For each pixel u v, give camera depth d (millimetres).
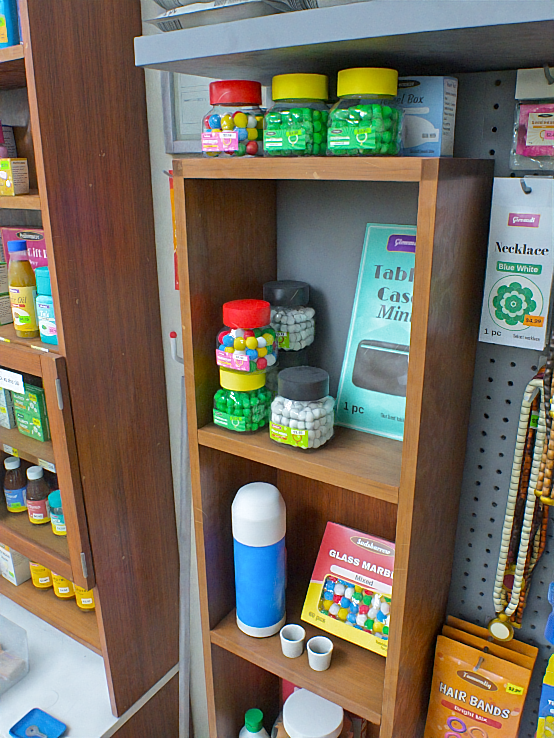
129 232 1025
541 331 685
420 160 561
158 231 1072
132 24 947
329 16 527
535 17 441
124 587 1172
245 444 786
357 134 599
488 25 461
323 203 853
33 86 829
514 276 678
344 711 1069
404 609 722
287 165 638
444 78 626
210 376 831
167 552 1267
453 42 530
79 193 925
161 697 1340
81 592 1257
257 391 827
